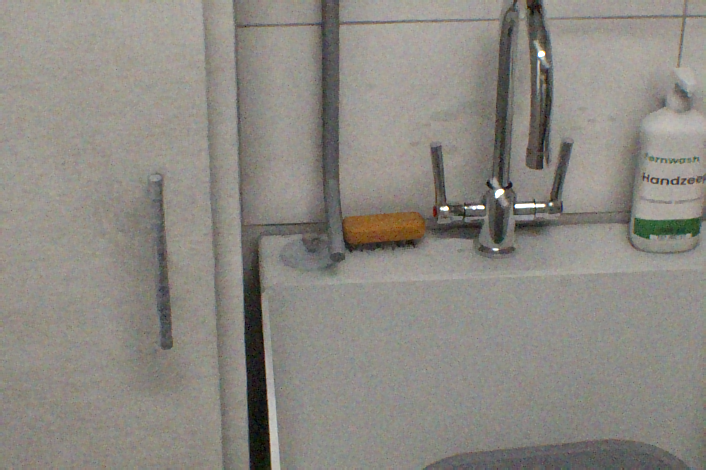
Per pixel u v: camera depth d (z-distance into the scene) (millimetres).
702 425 1823
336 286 1711
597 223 1831
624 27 1713
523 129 1766
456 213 1740
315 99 1726
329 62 1664
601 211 1829
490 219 1740
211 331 1394
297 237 1797
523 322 1752
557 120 1764
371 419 1793
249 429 1948
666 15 1709
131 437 1446
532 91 1474
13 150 1288
